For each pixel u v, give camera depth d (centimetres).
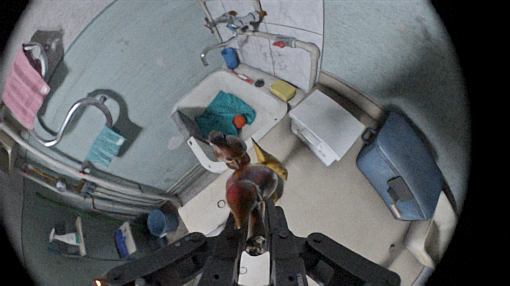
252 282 20.4
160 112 72.7
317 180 26.5
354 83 26.8
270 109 57.7
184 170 118.7
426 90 7.6
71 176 50.5
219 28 57.0
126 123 62.8
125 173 80.1
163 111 73.6
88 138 50.9
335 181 24.8
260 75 58.9
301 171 28.8
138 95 58.9
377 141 15.5
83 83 36.7
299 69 41.0
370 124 25.9
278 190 28.8
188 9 45.4
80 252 36.8
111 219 94.5
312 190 26.0
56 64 22.2
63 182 41.9
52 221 35.5
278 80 50.0
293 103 46.6
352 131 20.9
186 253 5.2
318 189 25.6
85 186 57.0
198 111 79.8
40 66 14.3
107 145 53.2
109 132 50.7
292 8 24.1
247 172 7.8
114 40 36.2
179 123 60.7
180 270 5.5
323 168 27.1
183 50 58.5
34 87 14.3
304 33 28.3
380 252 12.0
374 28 12.1
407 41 6.9
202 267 5.9
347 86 28.6
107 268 53.1
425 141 11.5
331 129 22.8
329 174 26.0
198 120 78.9
